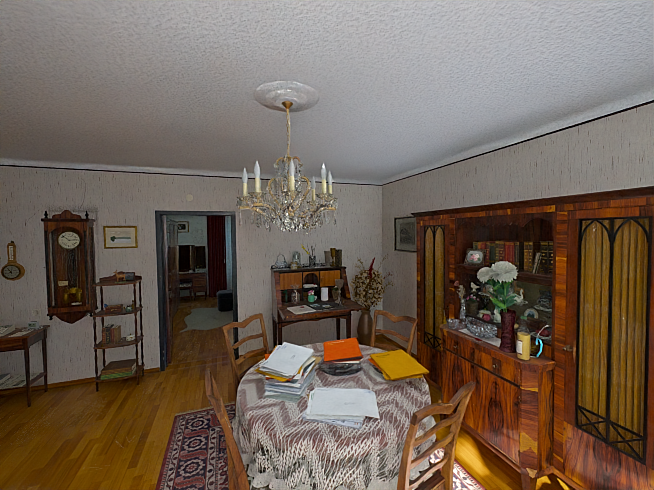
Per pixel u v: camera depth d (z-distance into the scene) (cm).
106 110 193.0
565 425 180.1
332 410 149.0
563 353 180.0
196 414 277.8
